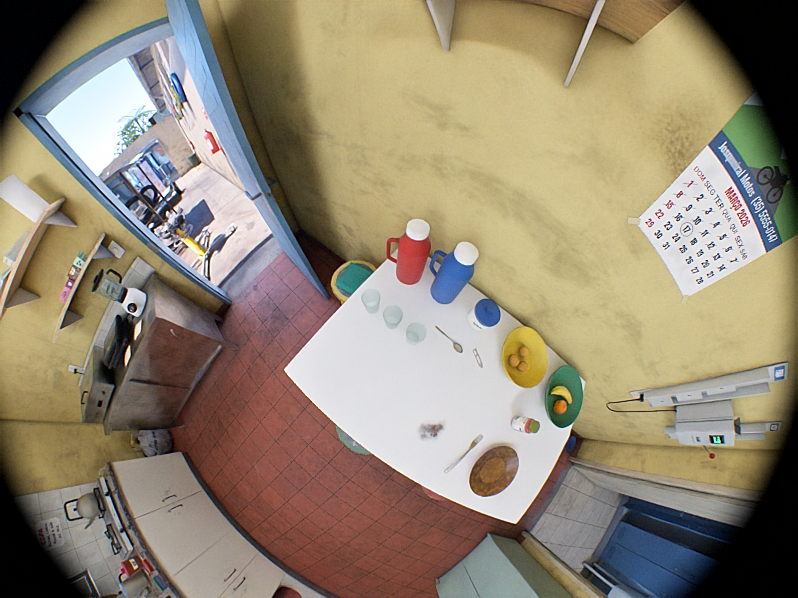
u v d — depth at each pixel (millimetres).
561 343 563
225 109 229
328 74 314
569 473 748
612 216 193
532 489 360
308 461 966
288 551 505
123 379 319
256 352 1294
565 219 301
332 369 597
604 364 410
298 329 1391
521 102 179
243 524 561
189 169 4040
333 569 459
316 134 593
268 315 1434
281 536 585
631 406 320
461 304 704
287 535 603
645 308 197
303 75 335
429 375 593
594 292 338
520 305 623
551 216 327
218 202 2313
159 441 593
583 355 491
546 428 475
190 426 909
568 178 231
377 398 561
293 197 1263
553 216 323
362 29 151
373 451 483
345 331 655
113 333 317
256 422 1053
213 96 199
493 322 575
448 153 396
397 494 877
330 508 796
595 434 665
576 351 514
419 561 535
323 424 1099
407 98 313
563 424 438
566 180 238
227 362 1234
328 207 1050
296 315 1440
